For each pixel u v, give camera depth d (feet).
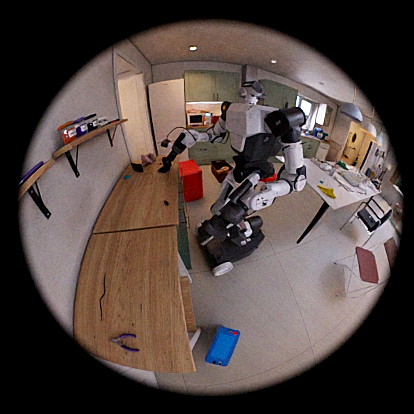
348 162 12.803
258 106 1.359
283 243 4.668
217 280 3.762
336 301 2.510
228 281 3.730
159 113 5.838
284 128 1.217
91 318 0.758
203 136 2.756
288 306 2.902
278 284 3.513
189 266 3.359
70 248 1.157
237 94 6.510
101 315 0.835
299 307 2.792
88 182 1.782
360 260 2.208
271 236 4.943
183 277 2.947
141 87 4.192
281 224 5.377
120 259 1.447
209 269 4.041
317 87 5.373
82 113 1.244
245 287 3.555
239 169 2.411
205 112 7.013
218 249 3.928
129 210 2.131
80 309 0.781
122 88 4.271
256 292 3.403
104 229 1.791
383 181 7.284
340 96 4.490
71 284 0.941
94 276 1.190
